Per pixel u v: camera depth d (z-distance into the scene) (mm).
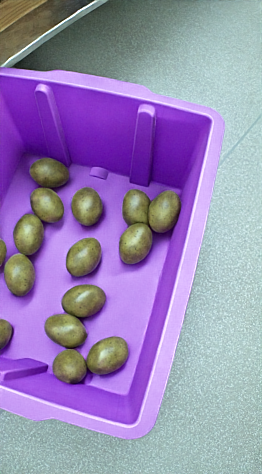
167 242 878
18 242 811
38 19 896
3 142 825
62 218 893
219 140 624
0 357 761
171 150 777
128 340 805
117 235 881
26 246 808
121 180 927
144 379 557
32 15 903
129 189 920
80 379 712
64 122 782
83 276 849
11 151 879
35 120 801
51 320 762
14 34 877
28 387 543
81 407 516
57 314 781
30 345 797
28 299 830
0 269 850
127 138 779
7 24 880
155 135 742
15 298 830
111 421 482
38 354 791
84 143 843
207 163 609
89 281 846
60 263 858
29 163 940
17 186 919
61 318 760
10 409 481
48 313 821
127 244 805
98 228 886
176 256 629
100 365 725
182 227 665
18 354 789
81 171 934
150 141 737
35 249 824
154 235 883
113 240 877
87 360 744
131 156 842
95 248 813
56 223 889
